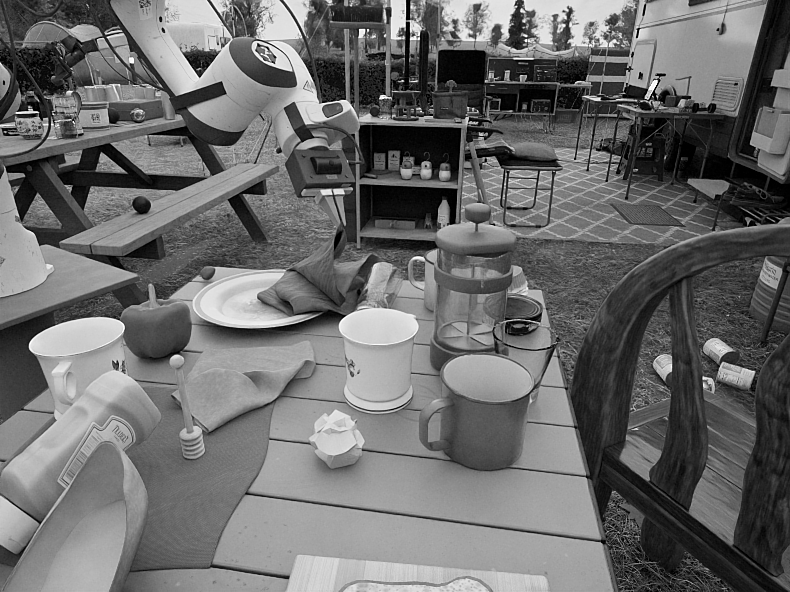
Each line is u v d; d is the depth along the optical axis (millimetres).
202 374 610
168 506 462
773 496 667
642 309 793
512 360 537
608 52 9810
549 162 3566
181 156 6043
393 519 453
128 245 1920
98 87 2929
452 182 3006
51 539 378
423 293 888
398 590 366
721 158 6367
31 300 933
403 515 461
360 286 871
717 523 755
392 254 3107
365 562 401
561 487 489
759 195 3285
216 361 662
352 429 504
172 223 2191
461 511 461
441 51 6181
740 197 3317
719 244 672
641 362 2033
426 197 3402
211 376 607
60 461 418
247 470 502
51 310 917
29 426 559
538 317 749
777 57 3730
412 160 3259
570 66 10375
